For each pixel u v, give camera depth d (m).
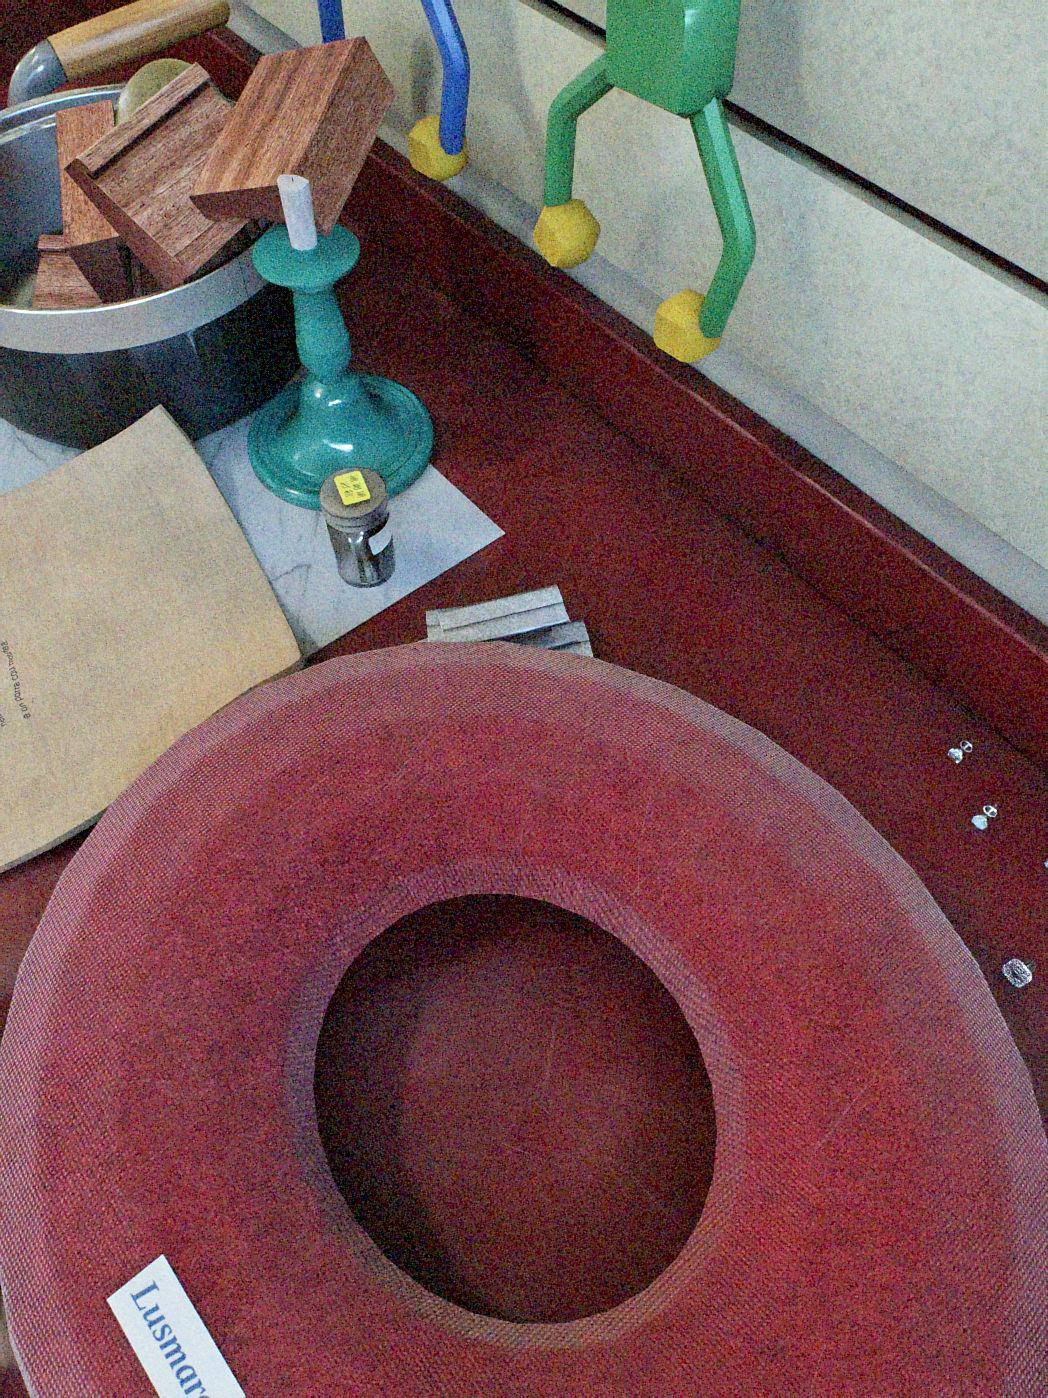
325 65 0.495
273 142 0.486
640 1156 0.389
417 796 0.395
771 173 0.405
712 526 0.557
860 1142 0.328
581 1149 0.391
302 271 0.479
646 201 0.466
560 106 0.416
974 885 0.448
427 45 0.527
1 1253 0.323
